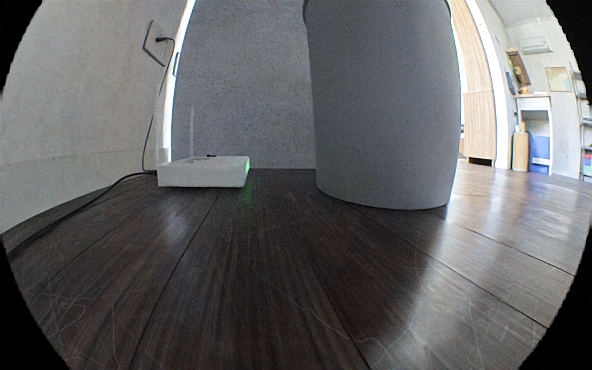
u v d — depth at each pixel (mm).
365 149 175
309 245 108
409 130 151
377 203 176
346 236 119
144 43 231
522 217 88
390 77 148
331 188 218
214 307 53
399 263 82
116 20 127
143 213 127
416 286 61
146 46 236
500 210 124
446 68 134
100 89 152
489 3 874
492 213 122
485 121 1094
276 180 318
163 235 99
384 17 134
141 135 297
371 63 154
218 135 436
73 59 77
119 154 216
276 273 80
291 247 105
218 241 105
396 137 157
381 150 166
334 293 65
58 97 71
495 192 205
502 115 907
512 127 936
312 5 196
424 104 142
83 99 120
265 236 118
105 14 96
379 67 151
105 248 64
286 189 255
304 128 480
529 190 179
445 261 74
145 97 293
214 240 106
